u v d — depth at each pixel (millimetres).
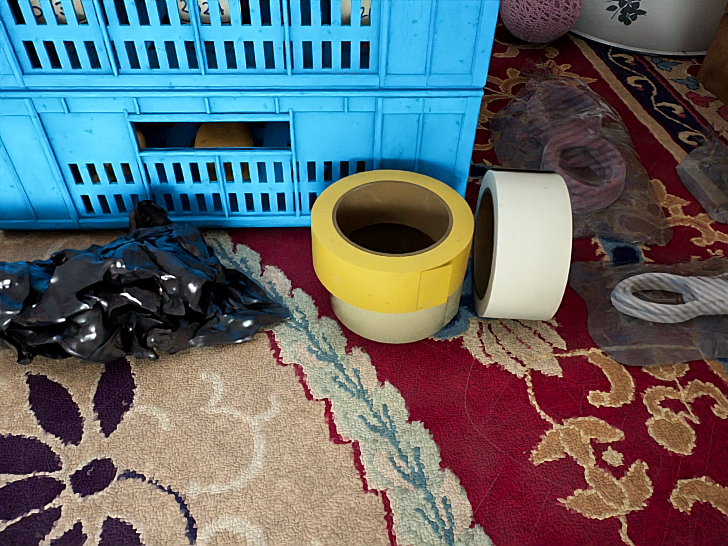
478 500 356
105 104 429
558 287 396
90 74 414
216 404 399
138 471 364
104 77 414
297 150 468
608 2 803
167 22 681
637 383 420
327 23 508
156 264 410
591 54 809
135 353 413
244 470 366
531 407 404
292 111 441
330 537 339
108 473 363
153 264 410
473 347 440
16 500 349
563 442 386
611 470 372
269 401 402
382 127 453
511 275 394
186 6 437
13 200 483
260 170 570
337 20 399
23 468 364
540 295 401
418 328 433
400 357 432
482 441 385
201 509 348
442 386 414
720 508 357
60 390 404
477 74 426
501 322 458
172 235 430
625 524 348
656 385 420
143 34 399
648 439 389
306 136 459
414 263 377
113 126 445
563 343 445
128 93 422
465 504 354
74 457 370
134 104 428
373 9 395
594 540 341
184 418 391
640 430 393
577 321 461
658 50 806
